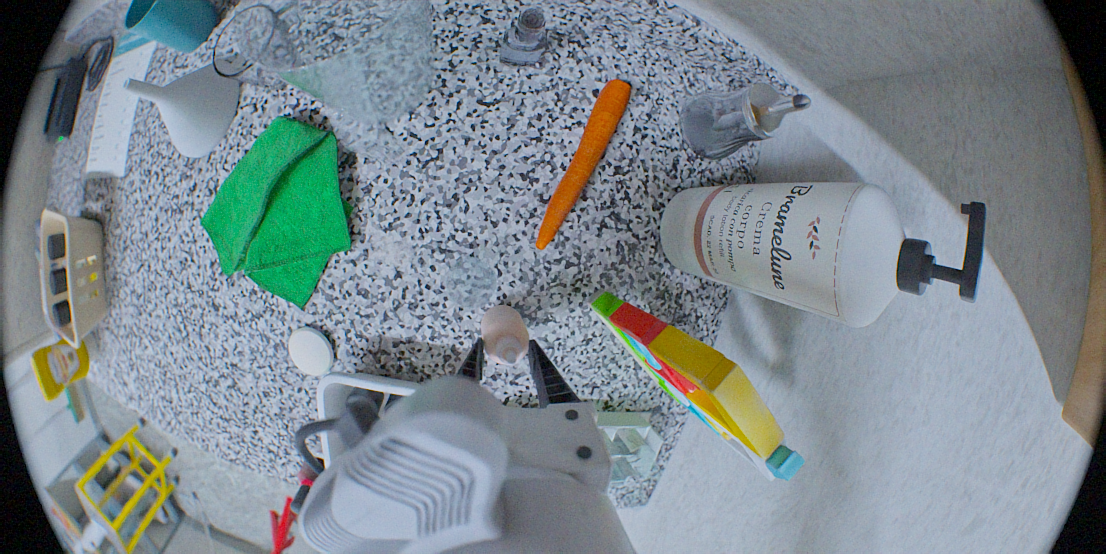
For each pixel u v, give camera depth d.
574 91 0.273
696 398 0.216
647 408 0.368
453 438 0.061
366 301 0.265
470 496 0.069
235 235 0.204
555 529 0.076
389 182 0.250
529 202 0.285
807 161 0.279
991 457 0.061
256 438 0.252
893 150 0.179
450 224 0.271
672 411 0.380
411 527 0.068
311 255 0.233
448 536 0.071
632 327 0.234
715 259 0.246
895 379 0.165
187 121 0.144
